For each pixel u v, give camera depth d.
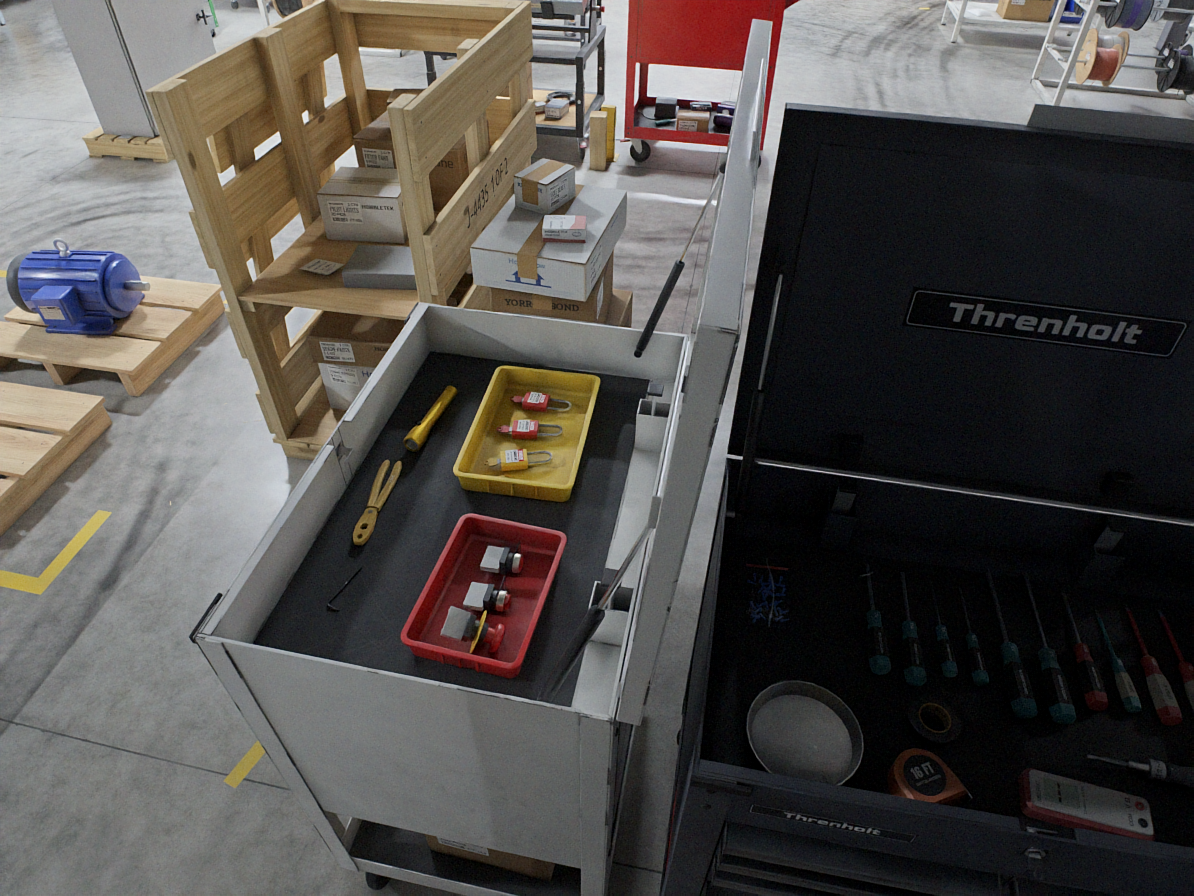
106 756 1.790
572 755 0.940
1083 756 0.977
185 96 1.776
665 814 1.715
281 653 0.913
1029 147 0.889
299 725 1.050
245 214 2.130
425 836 1.448
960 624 1.127
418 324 1.479
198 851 1.639
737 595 1.163
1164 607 1.151
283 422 2.416
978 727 1.007
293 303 2.066
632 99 4.117
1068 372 1.051
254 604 1.044
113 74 4.101
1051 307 0.999
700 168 4.331
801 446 1.223
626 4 7.123
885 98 5.272
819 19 6.830
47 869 1.602
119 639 2.028
